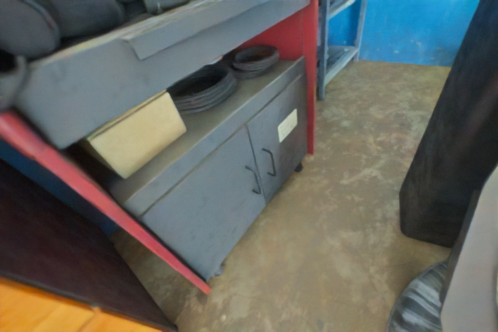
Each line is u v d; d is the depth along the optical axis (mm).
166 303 785
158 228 471
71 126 283
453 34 1427
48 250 420
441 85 1404
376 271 735
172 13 337
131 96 327
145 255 936
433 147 604
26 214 475
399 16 1537
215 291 783
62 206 767
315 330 655
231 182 627
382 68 1701
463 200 574
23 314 297
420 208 667
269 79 696
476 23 466
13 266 302
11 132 212
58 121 271
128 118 439
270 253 843
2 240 331
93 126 302
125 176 470
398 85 1495
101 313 396
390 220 848
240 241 901
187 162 480
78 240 606
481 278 337
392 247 778
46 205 635
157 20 321
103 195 330
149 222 446
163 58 346
